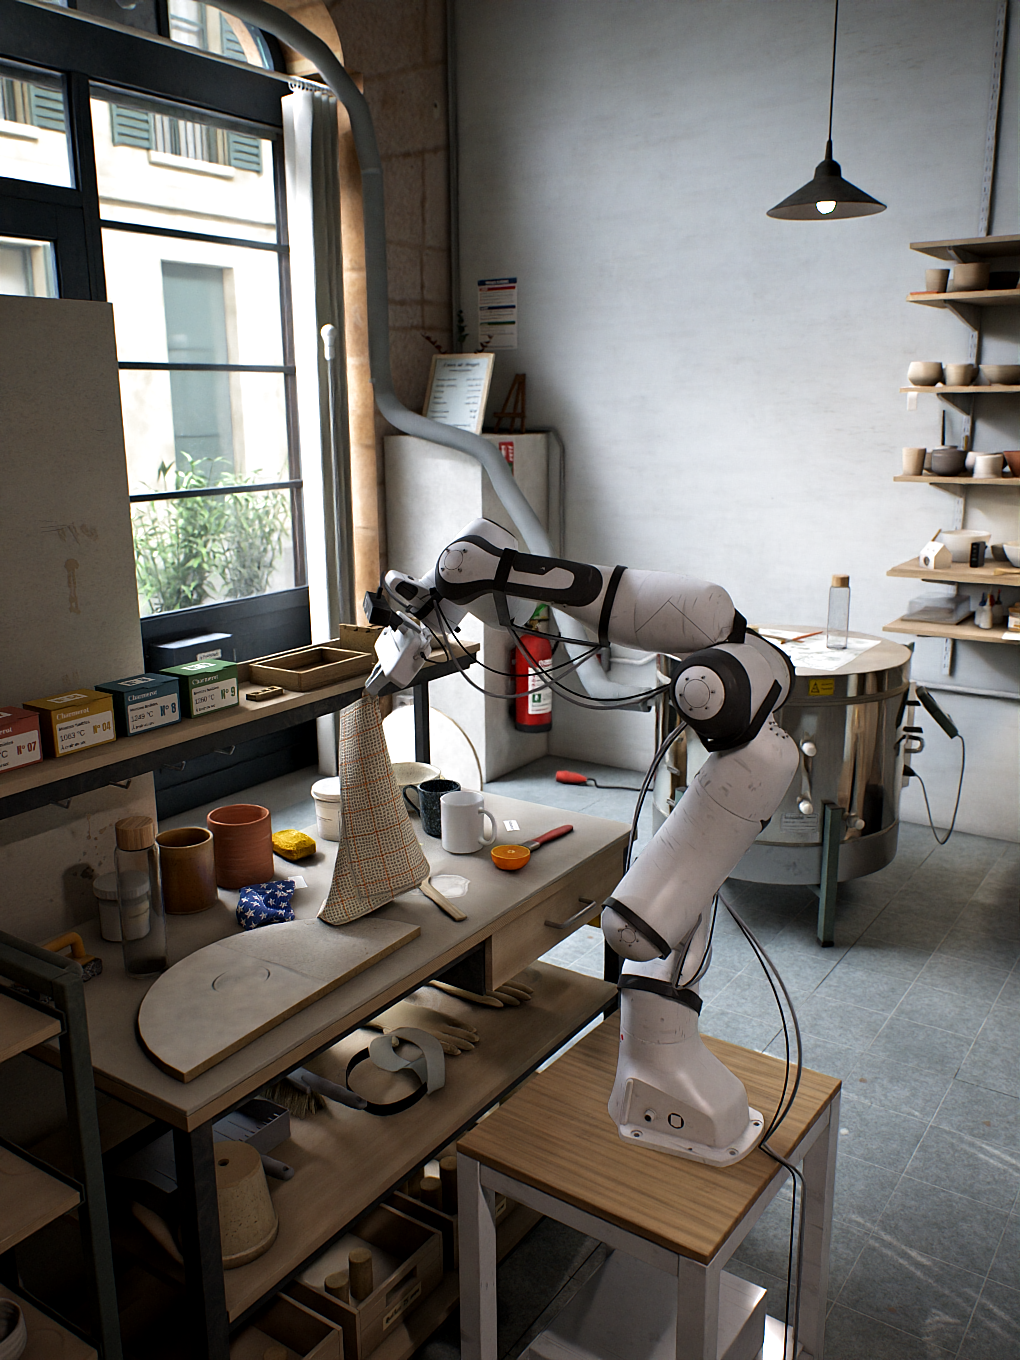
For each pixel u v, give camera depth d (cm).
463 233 516.6
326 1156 182.8
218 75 439.9
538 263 498.5
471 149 505.6
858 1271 221.9
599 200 476.7
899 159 409.5
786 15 421.0
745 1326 177.8
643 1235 146.2
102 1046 153.3
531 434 503.1
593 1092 174.2
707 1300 142.7
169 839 197.5
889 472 433.4
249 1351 187.2
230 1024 155.3
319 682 206.6
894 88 405.8
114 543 189.4
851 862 353.1
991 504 415.6
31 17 375.9
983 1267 222.7
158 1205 169.5
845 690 338.1
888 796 357.1
